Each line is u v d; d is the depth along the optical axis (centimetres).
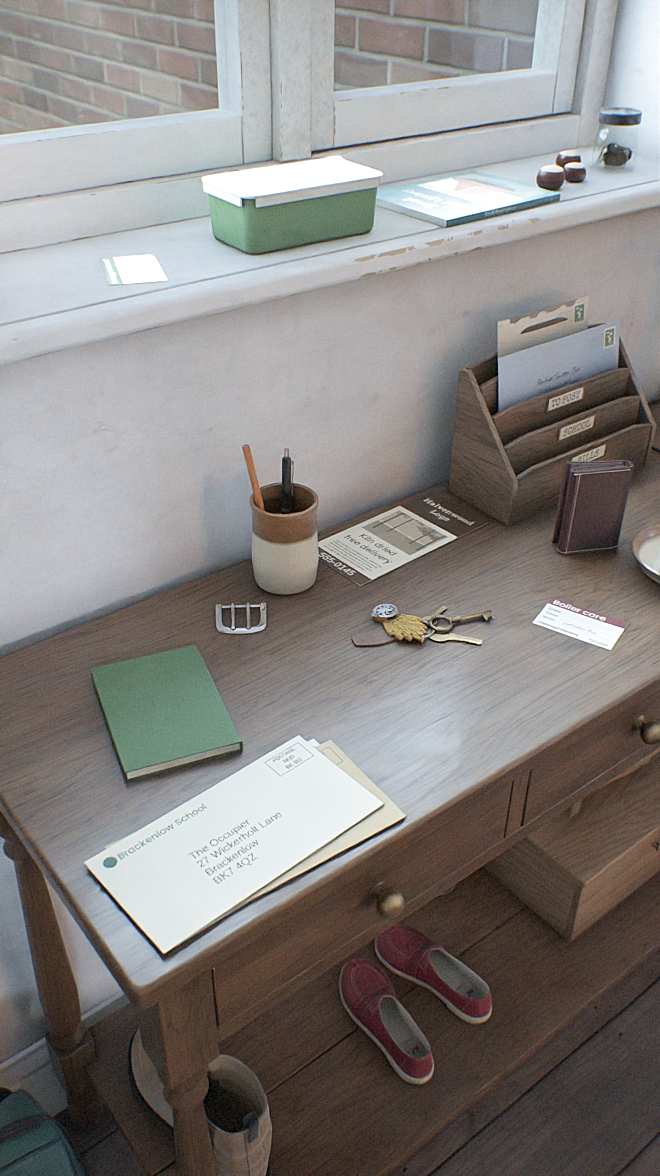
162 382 101.2
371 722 94.2
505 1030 138.0
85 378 95.7
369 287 112.1
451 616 108.0
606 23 140.8
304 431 116.0
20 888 113.5
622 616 108.4
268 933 81.8
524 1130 143.4
